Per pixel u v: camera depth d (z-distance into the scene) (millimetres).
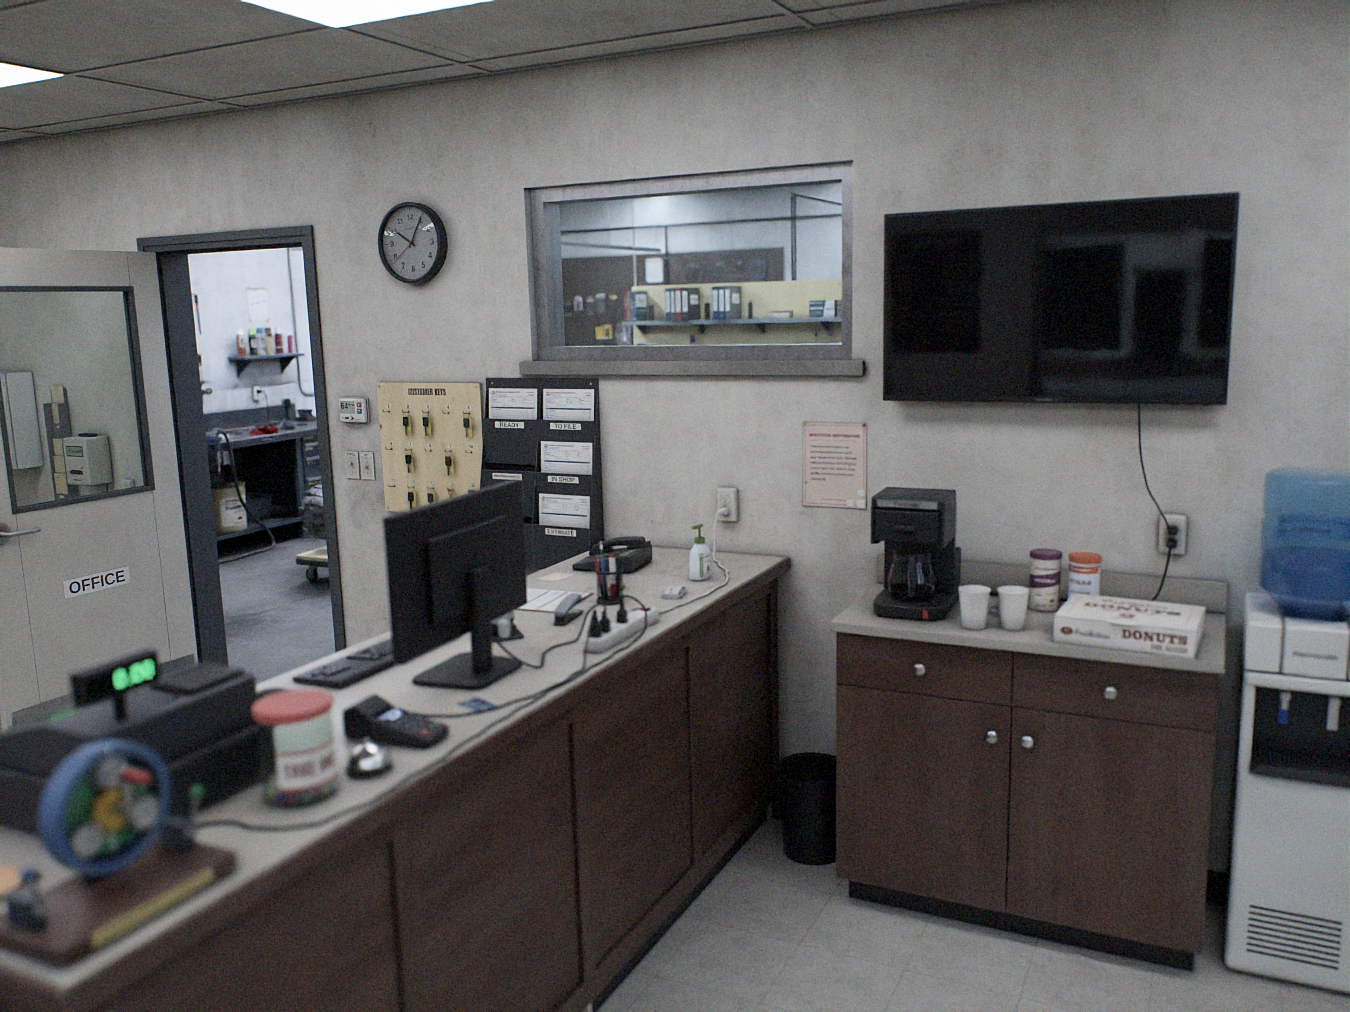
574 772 2655
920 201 3396
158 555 4987
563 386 4069
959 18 3258
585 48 3659
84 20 3153
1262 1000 2884
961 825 3166
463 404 4267
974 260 3279
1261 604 2983
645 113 3750
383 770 2082
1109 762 2951
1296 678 2802
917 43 3322
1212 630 3033
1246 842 2919
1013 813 3092
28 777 1854
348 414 4517
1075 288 3169
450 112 4094
